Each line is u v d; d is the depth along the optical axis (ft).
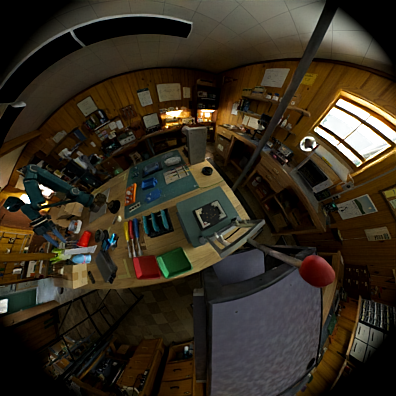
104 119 1.944
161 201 1.225
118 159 4.461
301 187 1.510
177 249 0.812
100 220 0.940
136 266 0.645
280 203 2.645
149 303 1.495
